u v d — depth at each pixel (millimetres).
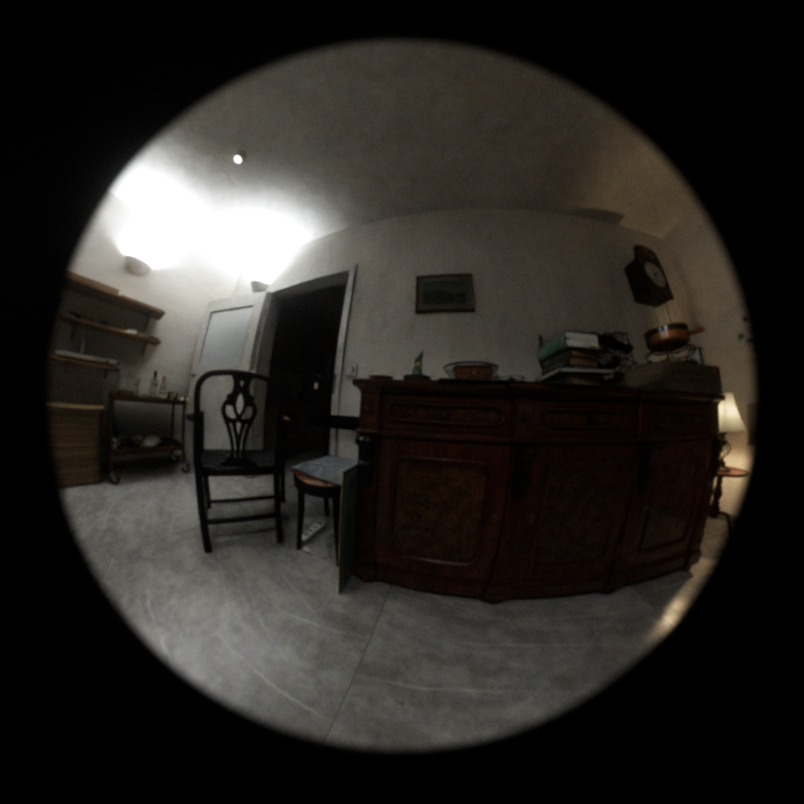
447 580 567
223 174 713
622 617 246
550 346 670
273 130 537
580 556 458
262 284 1677
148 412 1113
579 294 973
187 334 1484
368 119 581
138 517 495
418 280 1258
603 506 465
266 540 782
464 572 566
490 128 569
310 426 3127
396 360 1253
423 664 294
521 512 535
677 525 321
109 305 644
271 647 272
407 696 198
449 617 468
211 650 182
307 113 488
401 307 1286
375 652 331
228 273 1838
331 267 1506
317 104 446
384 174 991
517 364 1060
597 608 333
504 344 1090
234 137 486
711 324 488
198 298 1531
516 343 1071
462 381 627
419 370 822
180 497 852
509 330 1089
